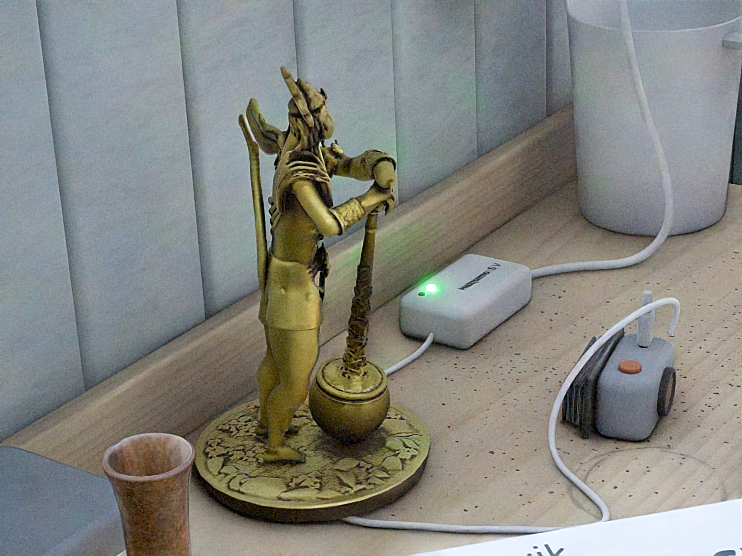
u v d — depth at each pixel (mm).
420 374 952
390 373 952
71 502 688
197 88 873
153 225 865
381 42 1006
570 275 1066
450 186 1079
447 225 1081
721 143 1102
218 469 837
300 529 810
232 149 907
